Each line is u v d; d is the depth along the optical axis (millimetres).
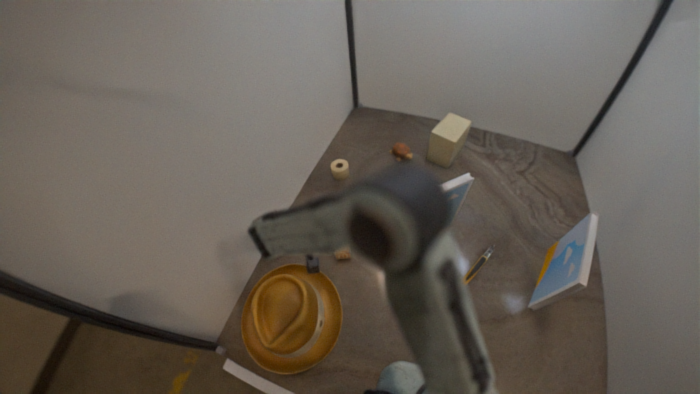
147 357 1100
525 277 620
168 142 342
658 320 346
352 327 580
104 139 241
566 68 661
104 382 974
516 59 717
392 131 1004
